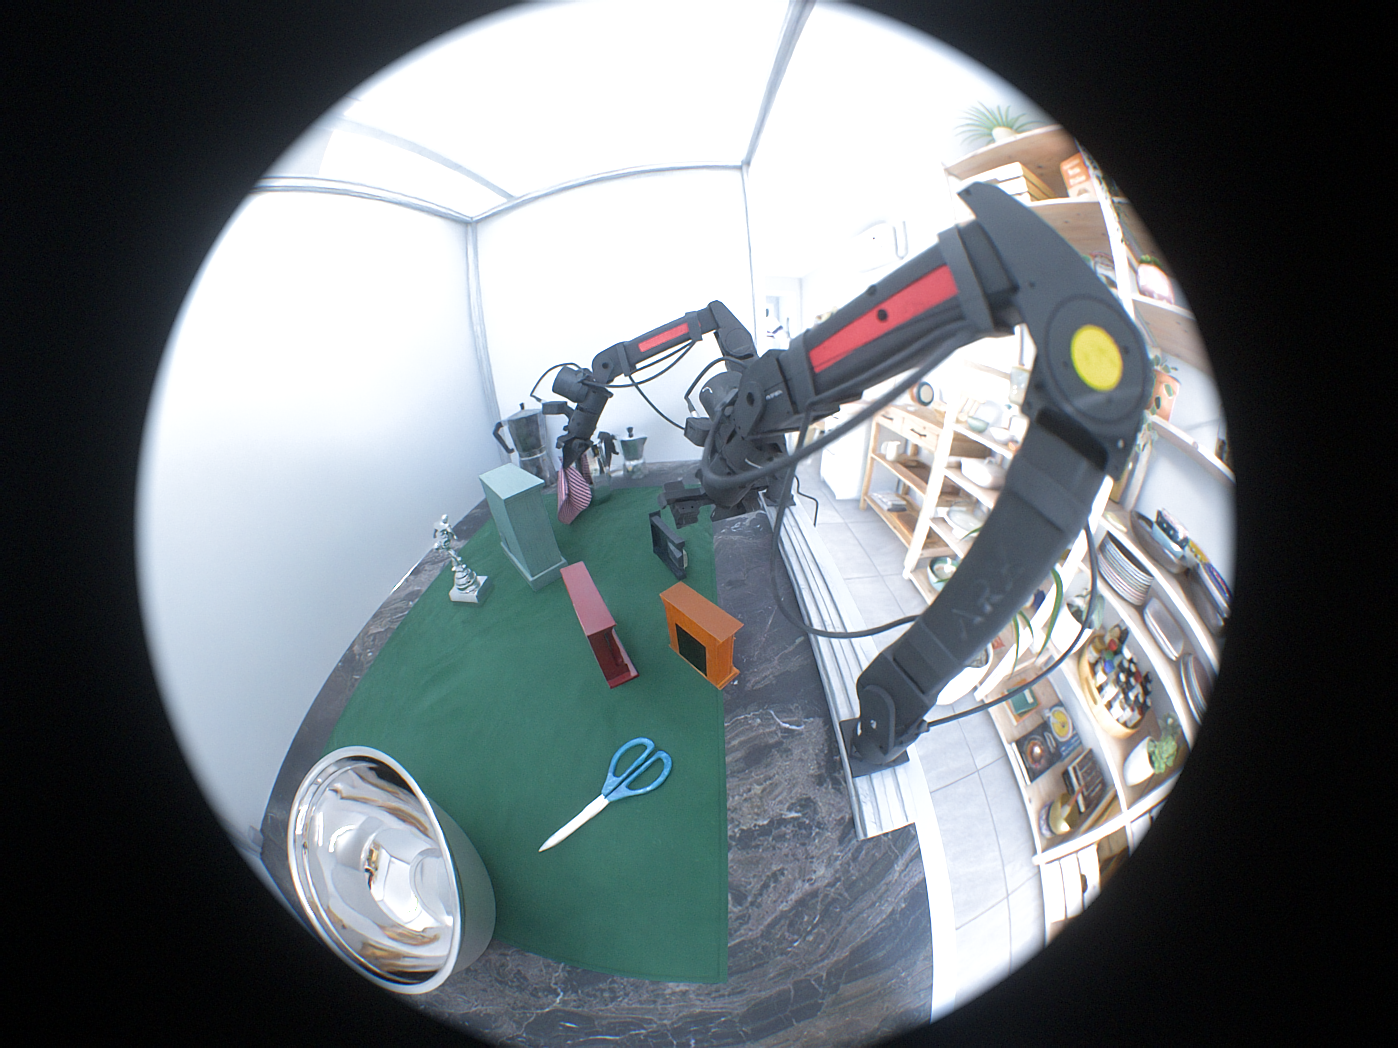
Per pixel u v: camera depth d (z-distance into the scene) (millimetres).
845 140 594
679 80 322
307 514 322
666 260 753
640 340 530
